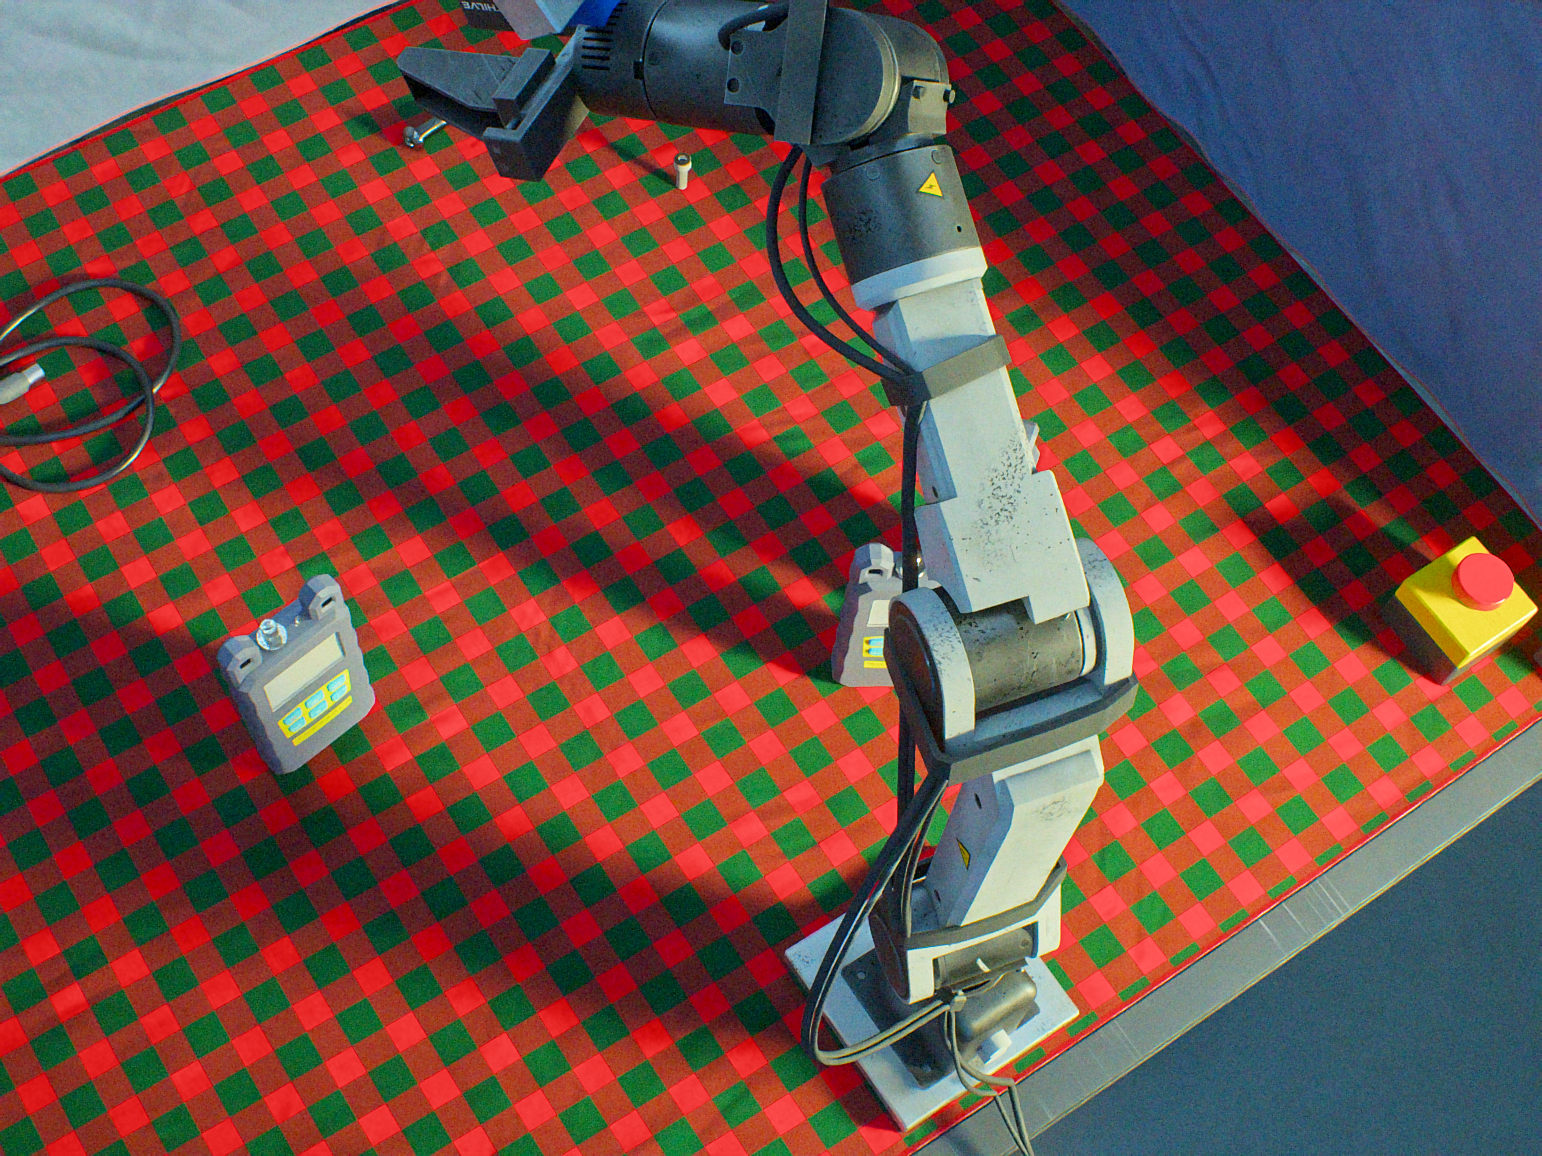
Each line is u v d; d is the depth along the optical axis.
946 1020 1.100
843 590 1.334
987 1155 1.164
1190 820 1.273
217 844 1.217
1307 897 1.256
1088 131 1.542
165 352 1.384
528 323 1.417
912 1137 1.163
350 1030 1.168
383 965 1.189
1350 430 1.426
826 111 0.801
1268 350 1.455
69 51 1.395
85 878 1.199
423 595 1.309
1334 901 1.256
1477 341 1.371
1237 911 1.245
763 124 0.841
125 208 1.441
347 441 1.360
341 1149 1.135
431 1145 1.140
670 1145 1.151
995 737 0.854
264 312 1.406
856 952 1.200
